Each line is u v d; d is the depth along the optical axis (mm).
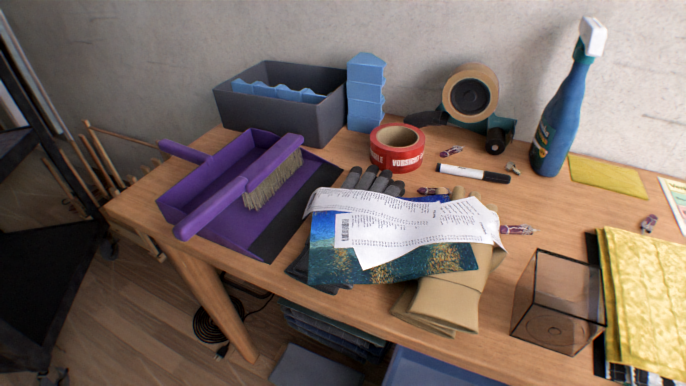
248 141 640
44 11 1093
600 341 342
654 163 596
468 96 584
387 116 764
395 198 485
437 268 380
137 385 970
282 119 642
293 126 643
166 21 885
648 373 296
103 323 1134
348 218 440
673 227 476
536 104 632
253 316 1178
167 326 1138
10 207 1649
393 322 373
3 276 1057
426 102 732
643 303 351
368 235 421
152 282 1285
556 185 563
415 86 719
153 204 535
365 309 387
